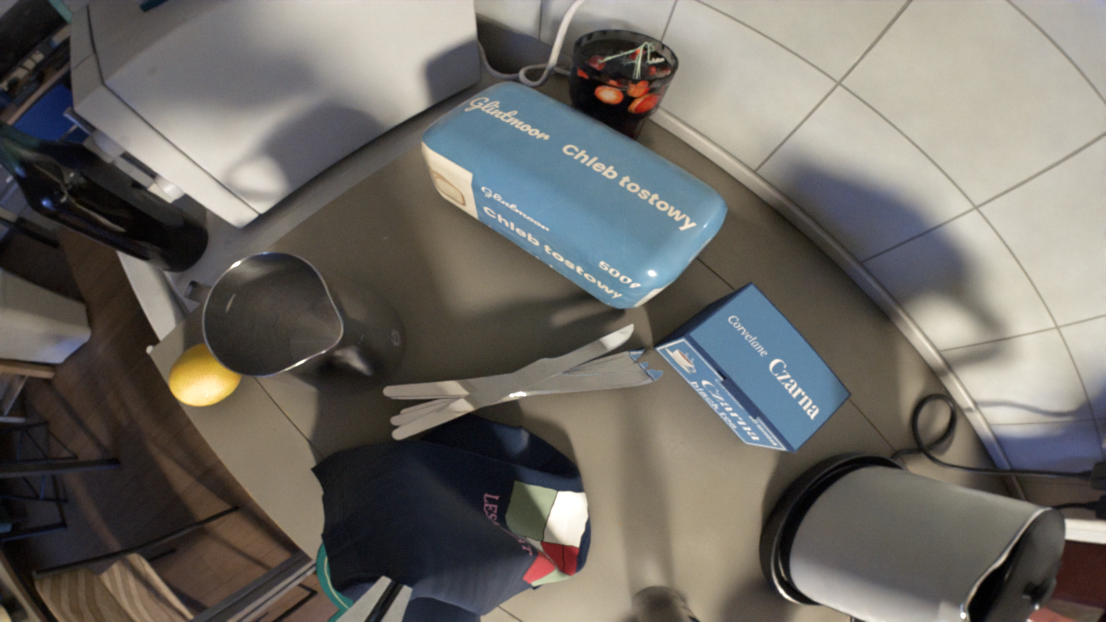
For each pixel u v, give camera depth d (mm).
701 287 354
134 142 223
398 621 120
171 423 1148
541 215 263
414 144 450
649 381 319
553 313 346
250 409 320
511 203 272
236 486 1102
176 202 432
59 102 672
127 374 1187
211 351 205
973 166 176
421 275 354
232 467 305
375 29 295
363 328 258
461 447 307
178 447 1126
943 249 246
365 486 233
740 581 283
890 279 320
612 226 250
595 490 308
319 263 356
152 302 400
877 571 171
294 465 308
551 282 354
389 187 378
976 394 295
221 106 261
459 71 421
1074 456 177
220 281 218
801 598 258
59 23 698
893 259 302
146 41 171
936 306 289
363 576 150
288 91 298
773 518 291
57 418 1117
